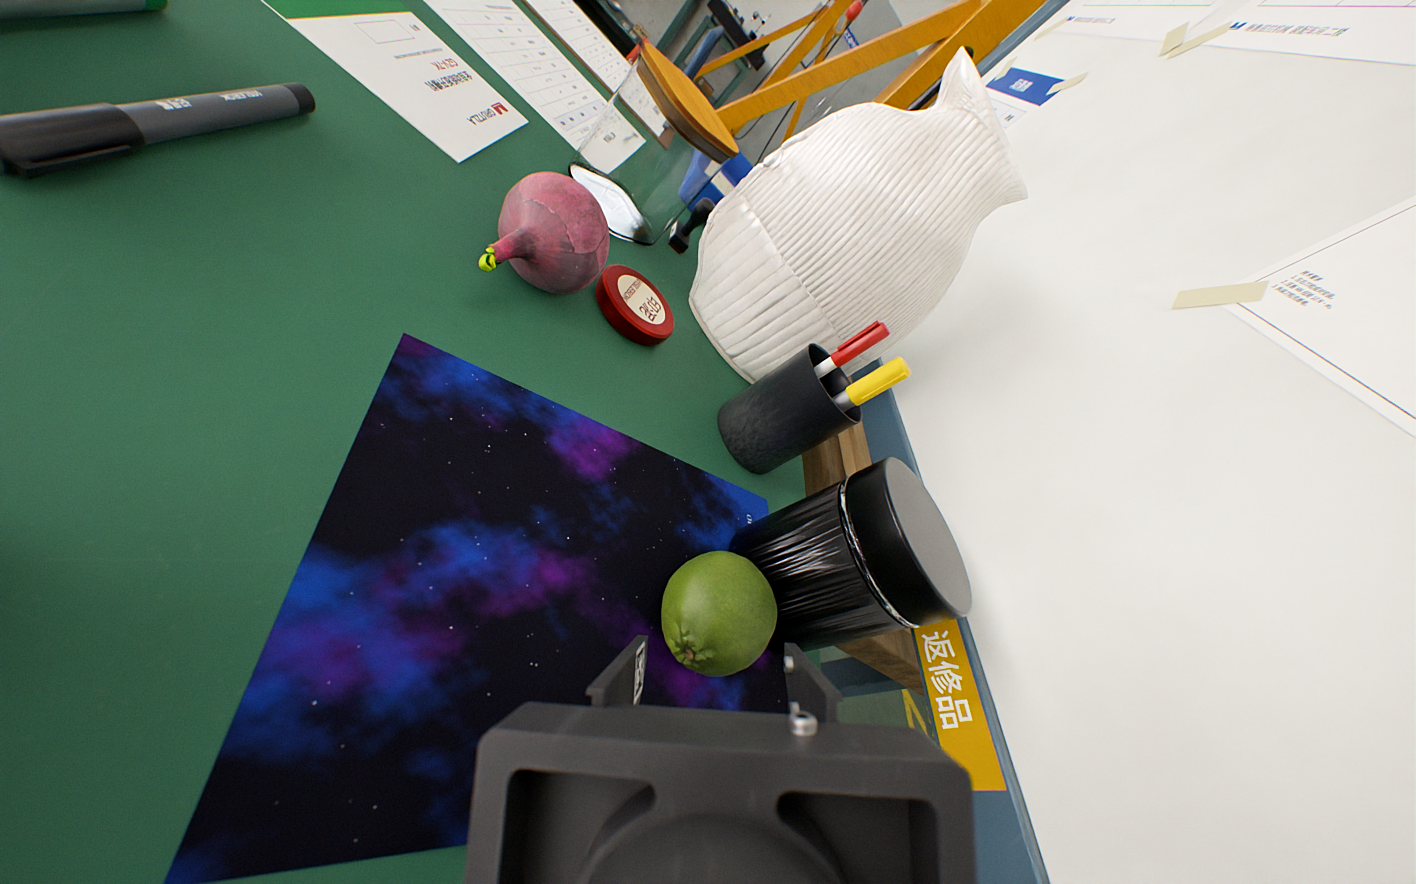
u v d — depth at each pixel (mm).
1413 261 236
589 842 96
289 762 128
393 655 158
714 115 402
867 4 3420
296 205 211
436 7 392
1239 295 292
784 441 362
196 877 108
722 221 405
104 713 109
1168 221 359
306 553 154
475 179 318
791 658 168
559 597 215
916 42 889
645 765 87
